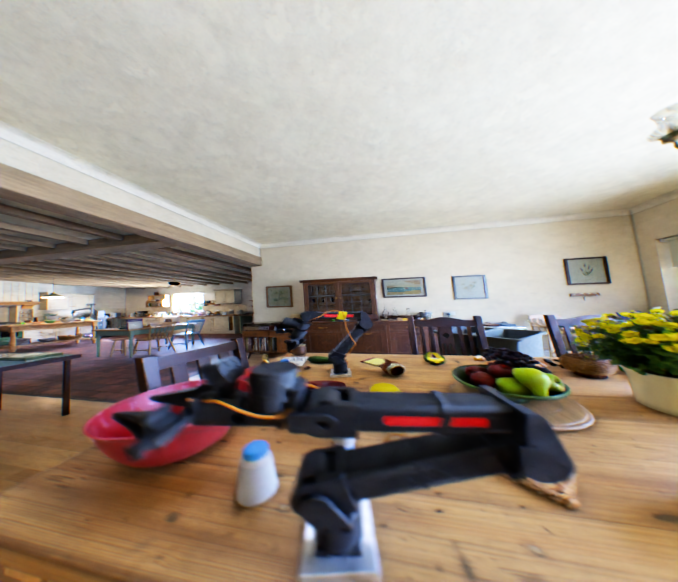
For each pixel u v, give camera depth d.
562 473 0.226
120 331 3.458
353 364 1.033
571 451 0.404
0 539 0.277
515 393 0.519
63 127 1.205
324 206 2.264
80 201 1.482
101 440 0.341
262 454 0.335
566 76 1.009
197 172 1.638
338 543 0.235
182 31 0.804
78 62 0.894
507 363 0.603
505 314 2.814
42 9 0.735
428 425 0.248
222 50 0.867
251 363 2.835
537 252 2.786
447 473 0.243
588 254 2.671
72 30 0.792
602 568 0.229
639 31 0.846
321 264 3.386
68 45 0.836
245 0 0.728
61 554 0.257
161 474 0.378
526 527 0.272
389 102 1.113
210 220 2.531
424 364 0.998
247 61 0.909
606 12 0.786
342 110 1.151
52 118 1.148
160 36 0.817
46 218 1.784
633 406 0.562
